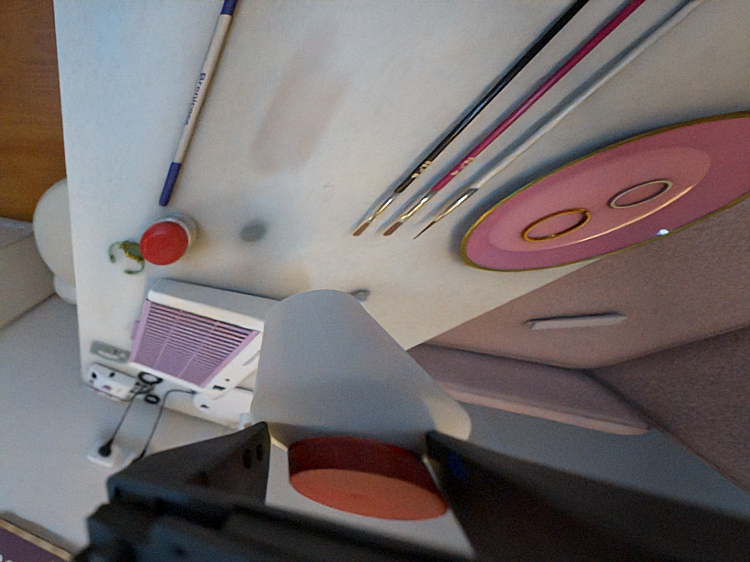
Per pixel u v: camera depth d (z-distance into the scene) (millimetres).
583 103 160
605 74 147
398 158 205
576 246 206
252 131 222
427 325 305
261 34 180
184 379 485
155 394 737
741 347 376
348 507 80
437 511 65
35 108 760
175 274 373
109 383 679
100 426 757
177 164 253
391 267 269
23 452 691
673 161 163
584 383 486
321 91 191
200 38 191
